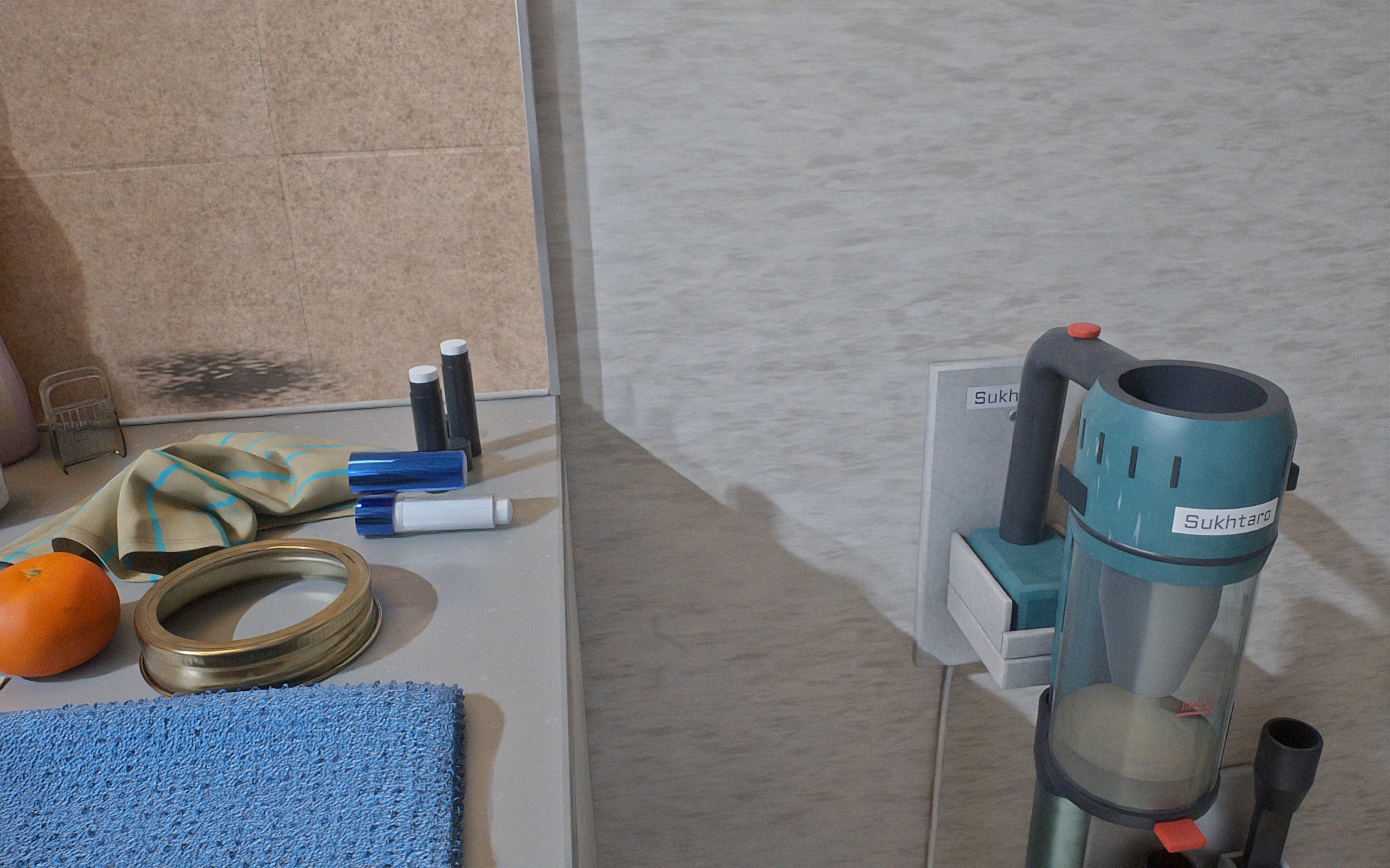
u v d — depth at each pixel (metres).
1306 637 0.849
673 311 0.675
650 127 0.631
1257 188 0.698
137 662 0.405
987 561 0.711
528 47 0.590
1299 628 0.844
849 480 0.738
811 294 0.683
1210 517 0.486
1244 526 0.489
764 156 0.646
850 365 0.706
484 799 0.331
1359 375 0.763
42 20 0.553
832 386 0.710
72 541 0.464
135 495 0.463
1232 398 0.533
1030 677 0.680
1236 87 0.670
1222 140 0.682
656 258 0.661
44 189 0.584
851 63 0.633
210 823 0.309
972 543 0.735
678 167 0.642
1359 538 0.819
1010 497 0.708
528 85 0.598
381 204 0.613
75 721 0.336
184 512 0.479
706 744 0.806
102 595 0.403
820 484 0.736
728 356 0.691
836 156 0.653
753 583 0.759
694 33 0.615
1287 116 0.682
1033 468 0.688
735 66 0.625
